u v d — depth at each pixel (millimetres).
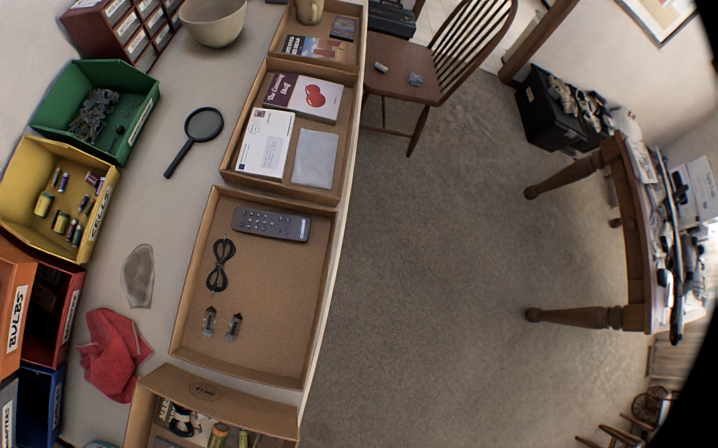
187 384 307
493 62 1685
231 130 520
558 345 868
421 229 1176
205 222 411
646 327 272
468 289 1056
